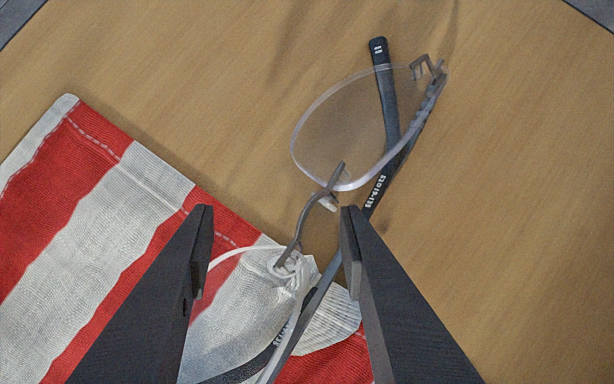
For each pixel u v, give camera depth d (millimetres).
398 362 104
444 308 179
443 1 209
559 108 197
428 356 106
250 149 194
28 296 181
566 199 188
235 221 187
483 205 188
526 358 174
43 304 180
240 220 187
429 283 181
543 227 185
